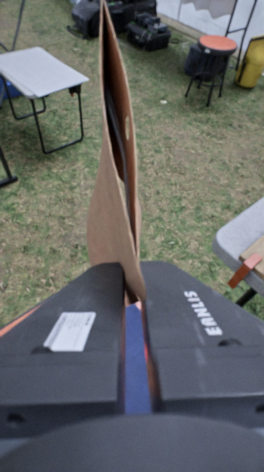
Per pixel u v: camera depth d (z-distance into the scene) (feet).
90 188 5.844
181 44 10.929
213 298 0.292
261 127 7.651
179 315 0.261
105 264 0.405
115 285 0.332
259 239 2.156
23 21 11.223
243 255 2.056
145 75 9.123
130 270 0.292
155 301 0.289
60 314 0.272
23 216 5.287
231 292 4.633
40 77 5.523
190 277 0.348
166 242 5.150
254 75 8.632
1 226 5.115
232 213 5.697
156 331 0.237
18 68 5.686
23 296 4.349
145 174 6.218
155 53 10.138
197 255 4.979
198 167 6.491
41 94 5.140
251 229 2.275
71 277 4.600
